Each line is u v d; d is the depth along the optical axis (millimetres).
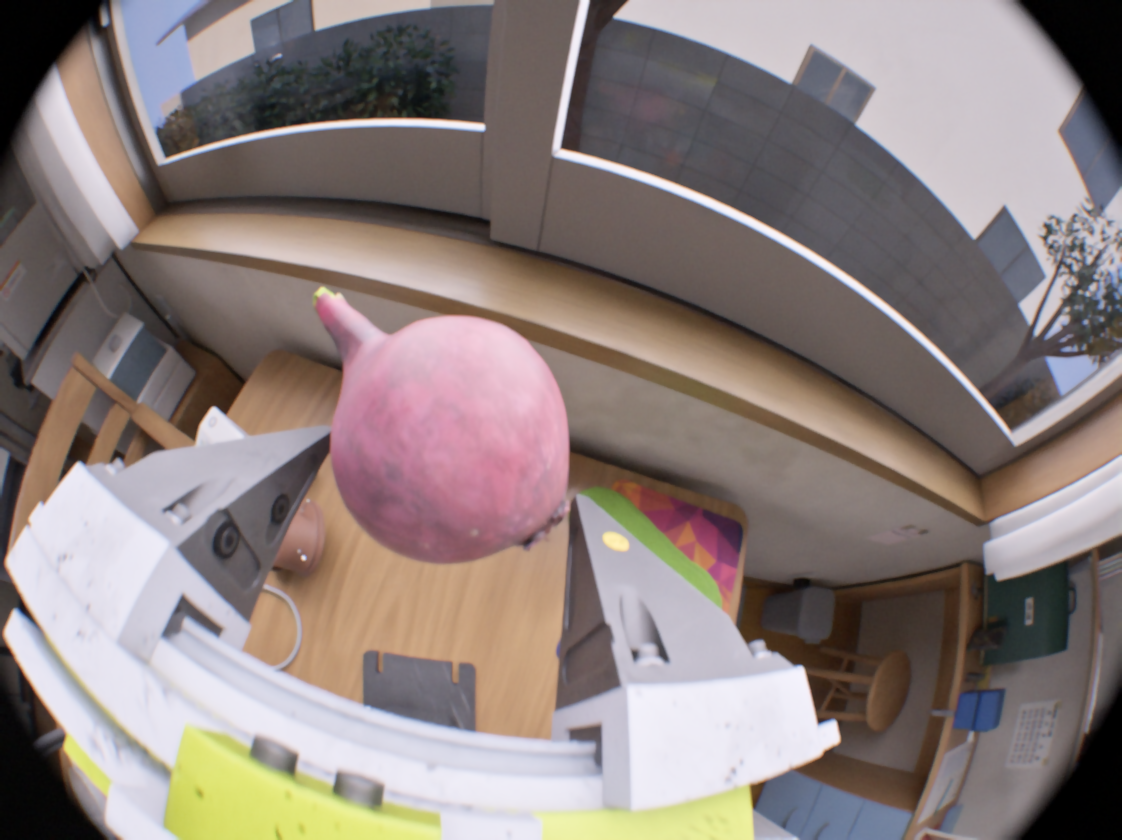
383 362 71
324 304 92
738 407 286
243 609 50
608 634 56
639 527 407
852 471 327
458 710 280
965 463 321
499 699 301
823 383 306
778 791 597
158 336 592
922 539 428
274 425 389
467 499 69
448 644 321
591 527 89
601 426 412
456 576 357
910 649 671
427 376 68
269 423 388
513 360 78
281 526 70
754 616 1023
